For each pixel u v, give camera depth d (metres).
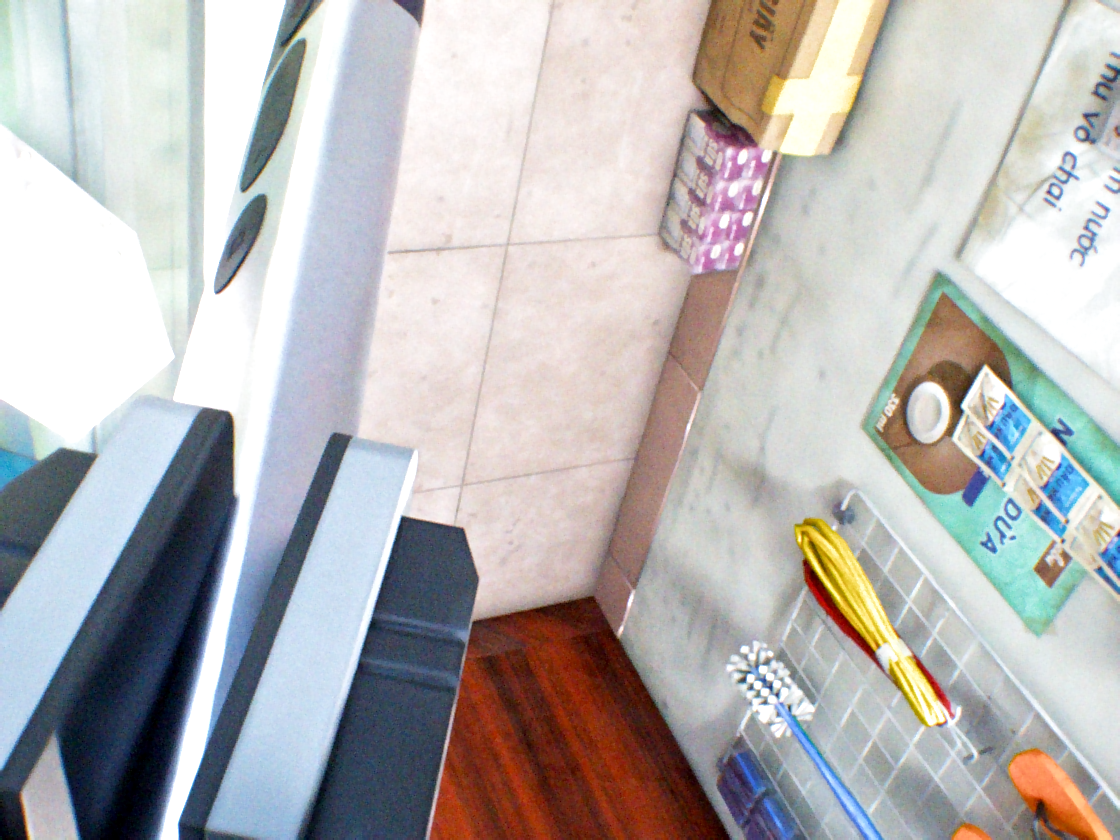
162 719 0.090
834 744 1.646
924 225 1.371
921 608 1.453
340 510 0.086
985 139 1.274
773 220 1.628
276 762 0.069
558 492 2.029
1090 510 1.193
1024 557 1.292
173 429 0.089
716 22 1.514
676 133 1.634
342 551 0.083
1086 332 1.182
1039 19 1.193
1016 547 1.301
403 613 0.085
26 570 0.077
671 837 1.899
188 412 0.091
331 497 0.087
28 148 0.341
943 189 1.338
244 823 0.066
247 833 0.065
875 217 1.444
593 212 1.664
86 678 0.072
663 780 1.979
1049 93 1.188
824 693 1.653
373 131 0.135
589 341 1.825
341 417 0.112
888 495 1.483
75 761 0.073
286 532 0.102
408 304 1.636
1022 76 1.220
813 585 1.567
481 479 1.928
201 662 0.092
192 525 0.090
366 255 0.125
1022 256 1.243
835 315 1.534
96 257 0.330
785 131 1.450
